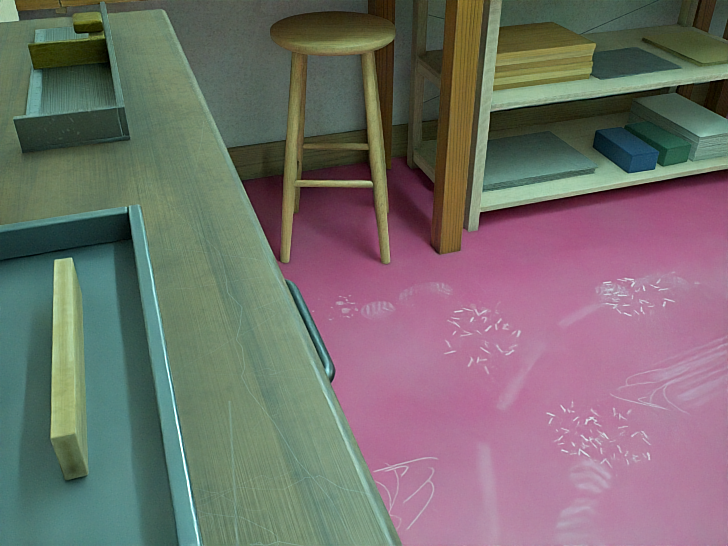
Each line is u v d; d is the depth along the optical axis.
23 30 0.534
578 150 2.489
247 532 0.177
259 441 0.201
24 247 0.273
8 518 0.178
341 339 1.771
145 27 0.540
